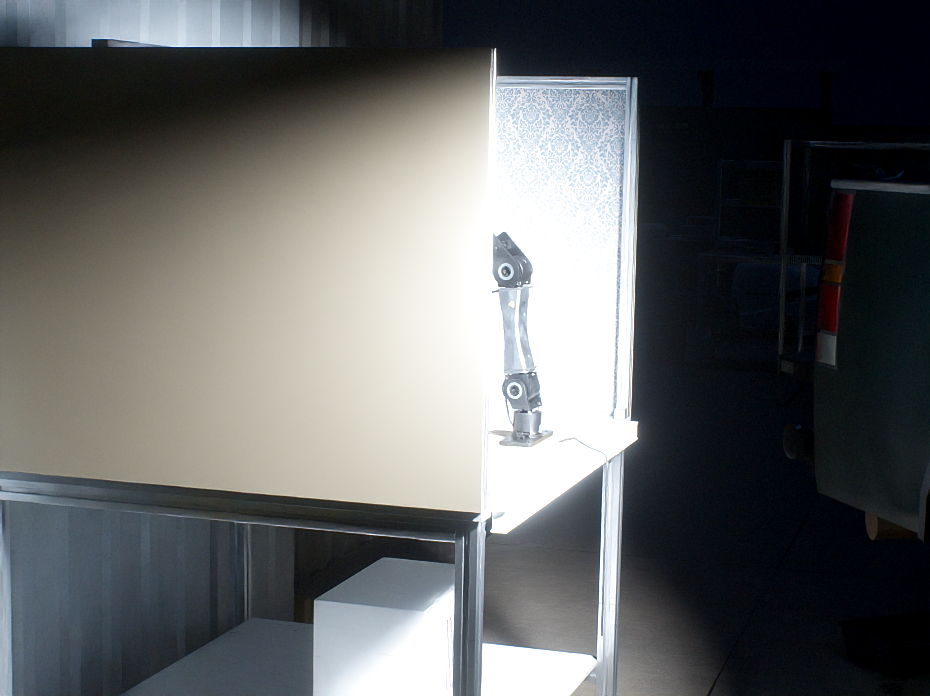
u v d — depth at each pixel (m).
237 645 4.475
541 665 4.358
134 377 3.376
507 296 3.865
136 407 3.381
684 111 17.372
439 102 3.127
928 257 4.180
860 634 5.213
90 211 3.367
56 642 3.978
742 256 11.986
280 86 3.218
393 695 3.810
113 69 3.320
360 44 5.932
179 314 3.331
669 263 17.581
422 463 3.211
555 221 4.373
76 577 4.027
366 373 3.226
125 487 3.415
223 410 3.324
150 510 3.414
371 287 3.205
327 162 3.205
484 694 4.118
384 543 6.426
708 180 17.376
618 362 4.332
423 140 3.144
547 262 4.391
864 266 4.465
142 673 4.396
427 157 3.145
